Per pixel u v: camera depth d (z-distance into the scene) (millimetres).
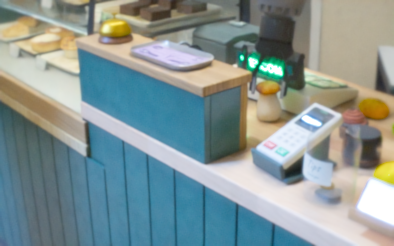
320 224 939
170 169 1245
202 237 1219
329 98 1353
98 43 1353
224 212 1140
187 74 1140
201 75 1133
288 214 985
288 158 1056
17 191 2025
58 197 1749
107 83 1338
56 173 1712
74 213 1688
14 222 2147
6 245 2445
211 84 1089
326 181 960
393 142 1212
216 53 1543
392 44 2548
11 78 1814
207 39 1560
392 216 908
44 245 1959
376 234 905
